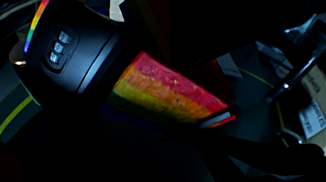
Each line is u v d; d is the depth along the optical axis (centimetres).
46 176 9.5
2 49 103.5
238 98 26.8
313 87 24.3
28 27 113.5
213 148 6.9
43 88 12.2
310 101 24.0
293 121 26.7
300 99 28.3
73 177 10.7
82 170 11.6
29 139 11.4
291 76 22.6
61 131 13.8
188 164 15.3
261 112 25.6
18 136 10.8
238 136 20.0
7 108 12.2
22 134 11.3
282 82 24.8
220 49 5.6
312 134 19.5
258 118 24.1
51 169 10.3
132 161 14.0
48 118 14.3
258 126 22.6
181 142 17.3
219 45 5.6
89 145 13.9
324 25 10.5
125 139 15.7
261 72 40.1
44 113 14.5
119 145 15.0
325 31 10.7
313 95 23.8
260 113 25.3
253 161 5.7
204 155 6.7
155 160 14.8
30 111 13.8
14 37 127.7
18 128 11.5
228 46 5.3
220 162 5.6
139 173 13.2
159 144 16.4
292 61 282.9
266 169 5.1
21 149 10.0
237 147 6.4
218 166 5.4
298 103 28.6
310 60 18.1
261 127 22.6
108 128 16.1
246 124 22.2
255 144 6.1
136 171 13.3
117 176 12.4
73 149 12.9
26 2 70.9
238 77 31.7
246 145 6.3
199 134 8.9
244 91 29.2
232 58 40.5
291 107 30.9
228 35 5.1
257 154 5.4
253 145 6.1
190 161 15.6
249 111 24.9
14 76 87.9
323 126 17.2
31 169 9.1
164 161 14.9
